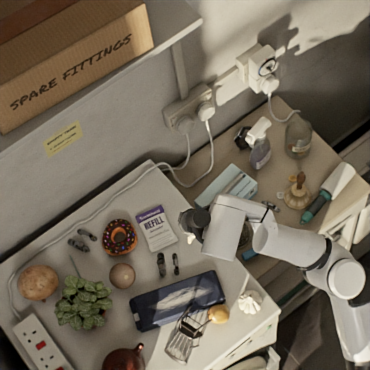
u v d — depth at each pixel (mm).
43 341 1963
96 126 1996
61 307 1916
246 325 1976
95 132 2013
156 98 2083
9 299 2052
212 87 2198
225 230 1455
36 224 2157
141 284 2049
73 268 2086
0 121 1385
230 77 2223
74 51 1357
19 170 1919
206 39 2031
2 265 2107
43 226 2189
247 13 2067
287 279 2682
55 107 1441
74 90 1440
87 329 1911
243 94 2385
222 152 2422
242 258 2260
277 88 2504
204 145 2465
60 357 1946
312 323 2973
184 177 2394
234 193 2286
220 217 1460
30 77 1342
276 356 2255
